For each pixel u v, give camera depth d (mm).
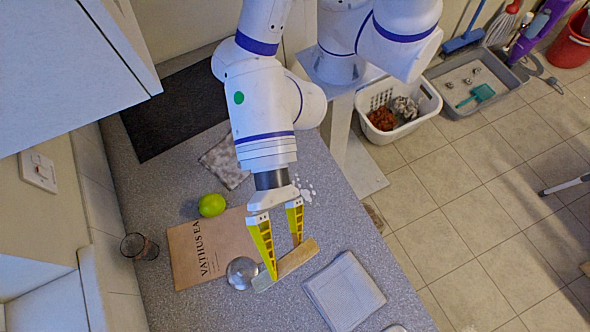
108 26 344
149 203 906
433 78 2138
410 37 736
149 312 782
